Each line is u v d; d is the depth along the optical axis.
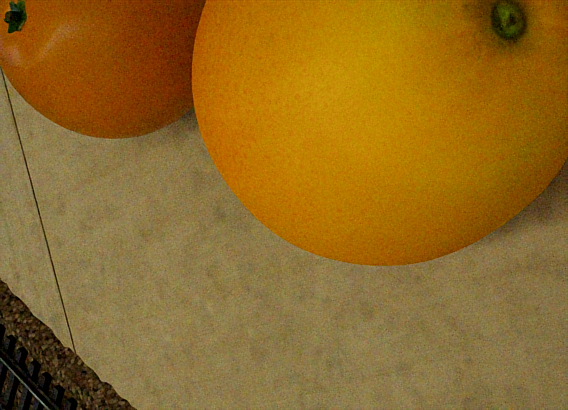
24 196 0.277
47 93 0.191
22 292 0.282
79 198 0.260
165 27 0.188
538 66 0.123
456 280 0.184
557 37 0.124
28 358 0.276
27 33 0.187
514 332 0.177
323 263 0.206
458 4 0.118
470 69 0.118
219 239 0.226
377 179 0.124
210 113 0.137
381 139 0.120
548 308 0.172
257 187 0.135
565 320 0.170
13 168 0.279
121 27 0.183
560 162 0.136
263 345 0.220
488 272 0.180
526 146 0.125
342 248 0.139
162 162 0.236
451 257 0.184
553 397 0.173
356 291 0.201
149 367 0.247
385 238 0.134
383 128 0.119
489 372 0.182
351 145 0.121
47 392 0.271
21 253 0.281
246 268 0.221
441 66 0.117
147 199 0.241
